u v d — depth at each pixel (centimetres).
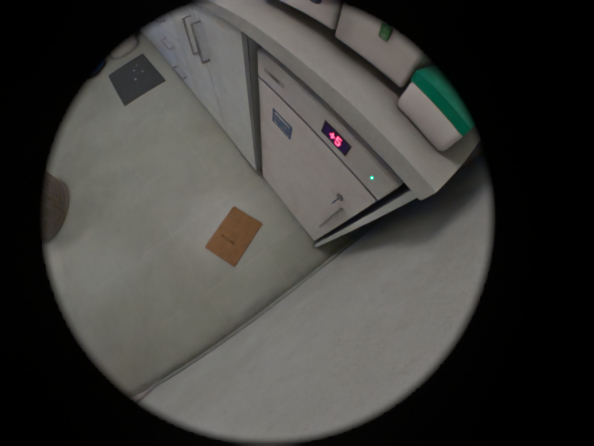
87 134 136.9
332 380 22.7
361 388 18.3
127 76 152.8
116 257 112.3
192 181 125.2
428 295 24.4
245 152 111.2
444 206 49.7
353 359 23.9
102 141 134.5
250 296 107.2
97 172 127.6
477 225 28.1
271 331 60.9
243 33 44.8
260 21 37.3
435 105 24.6
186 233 116.3
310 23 37.2
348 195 55.2
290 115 55.6
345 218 64.5
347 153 45.2
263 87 58.1
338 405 18.0
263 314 96.2
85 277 108.7
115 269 110.4
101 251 113.1
